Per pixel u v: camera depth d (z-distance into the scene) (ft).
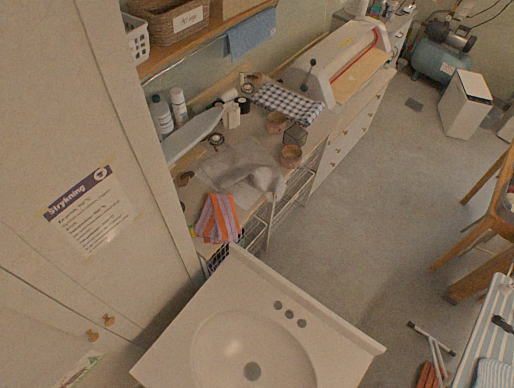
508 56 9.053
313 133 4.916
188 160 4.508
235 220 3.954
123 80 1.639
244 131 4.908
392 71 6.978
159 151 2.199
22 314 1.972
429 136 9.077
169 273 3.574
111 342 3.303
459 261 6.911
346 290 6.531
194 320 3.578
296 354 3.603
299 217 7.467
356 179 8.132
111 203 2.144
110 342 3.283
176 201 2.755
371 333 6.062
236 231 3.902
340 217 7.494
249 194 4.253
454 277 6.699
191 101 5.016
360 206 7.678
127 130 1.861
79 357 2.949
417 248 7.088
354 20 6.535
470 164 8.543
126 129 1.851
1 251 1.557
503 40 8.905
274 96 5.193
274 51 6.232
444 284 6.613
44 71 1.278
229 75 5.412
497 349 3.251
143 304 3.486
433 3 9.365
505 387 2.996
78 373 3.107
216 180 4.335
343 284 6.599
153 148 2.133
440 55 9.313
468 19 9.058
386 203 7.744
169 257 3.339
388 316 6.245
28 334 2.129
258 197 4.230
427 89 10.335
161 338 3.461
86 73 1.465
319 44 5.945
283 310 3.661
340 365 3.344
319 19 6.916
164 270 3.423
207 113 4.551
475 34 9.180
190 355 3.377
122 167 2.038
